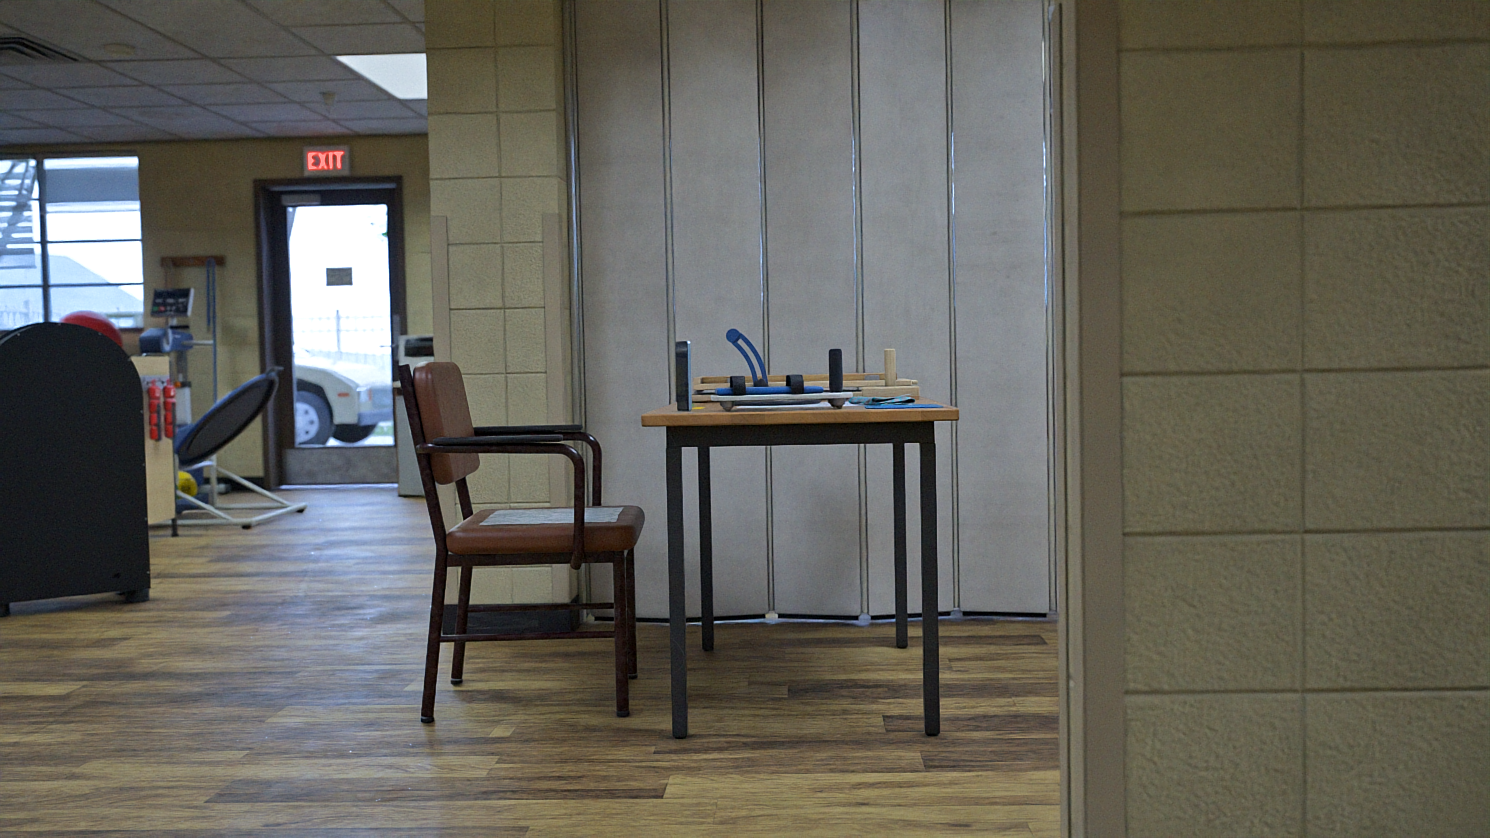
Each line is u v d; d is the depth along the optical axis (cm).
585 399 448.0
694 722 324.5
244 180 956.5
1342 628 173.8
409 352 918.5
